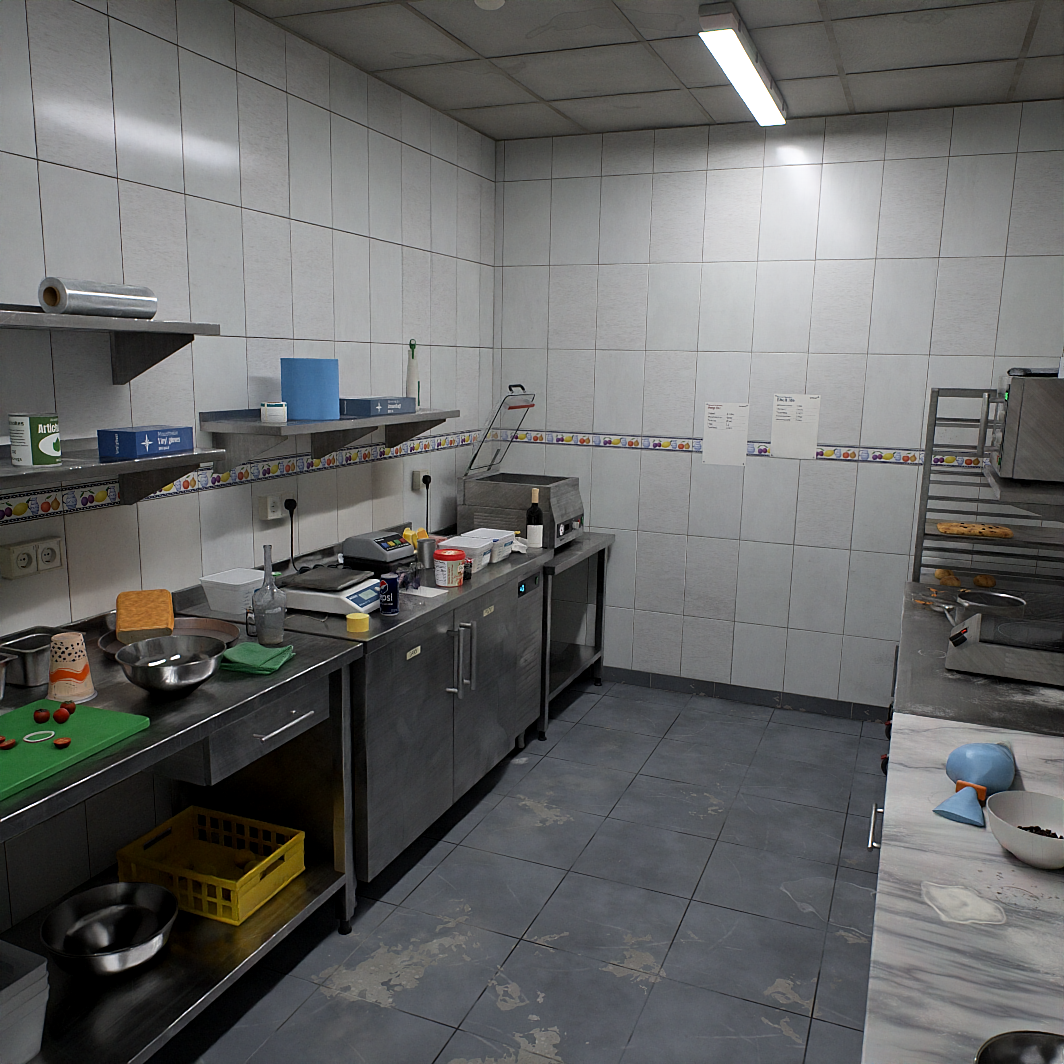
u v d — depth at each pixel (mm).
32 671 2198
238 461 2995
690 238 4416
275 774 2842
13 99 2262
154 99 2663
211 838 2883
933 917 1362
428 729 3048
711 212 4360
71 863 2637
